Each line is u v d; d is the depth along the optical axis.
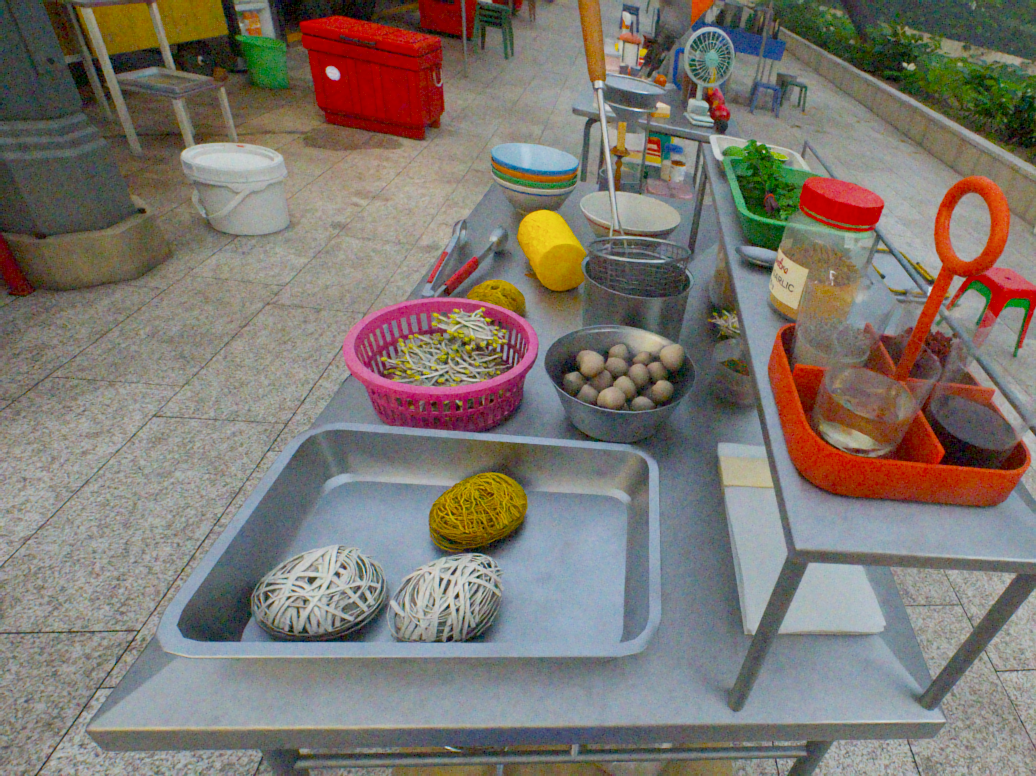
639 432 0.641
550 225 0.910
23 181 1.657
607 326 0.721
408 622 0.426
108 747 0.369
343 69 3.313
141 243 1.928
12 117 1.606
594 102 1.977
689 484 0.634
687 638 0.488
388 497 0.537
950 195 0.369
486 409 0.612
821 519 0.347
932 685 0.472
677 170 2.792
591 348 0.716
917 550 0.343
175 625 0.368
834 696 0.474
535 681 0.434
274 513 0.466
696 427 0.715
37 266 1.745
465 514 0.498
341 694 0.400
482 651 0.395
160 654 0.397
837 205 0.483
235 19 3.728
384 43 3.252
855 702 0.473
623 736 0.432
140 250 1.925
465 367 0.643
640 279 0.883
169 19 3.176
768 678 0.474
